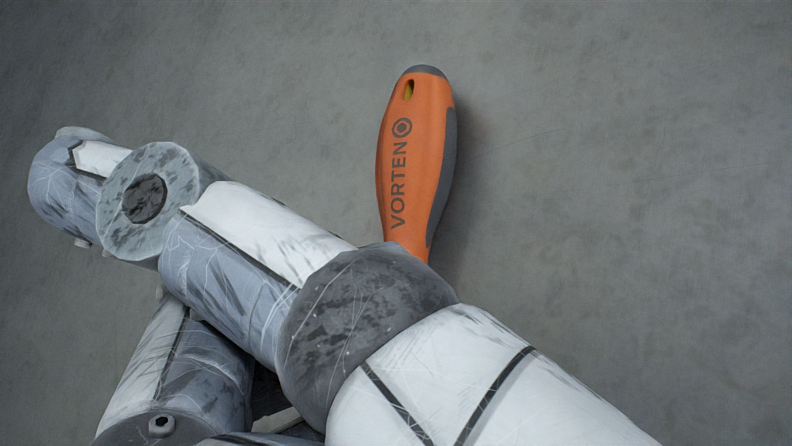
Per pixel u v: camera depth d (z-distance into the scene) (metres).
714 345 0.158
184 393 0.067
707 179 0.170
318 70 0.251
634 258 0.173
